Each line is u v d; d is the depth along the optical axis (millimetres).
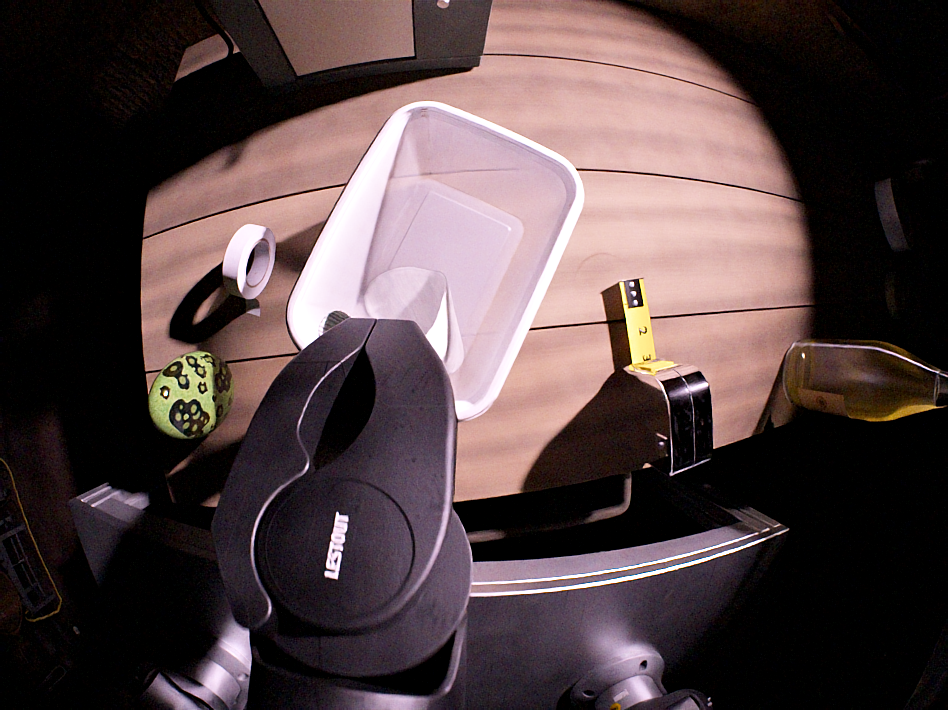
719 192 343
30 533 1002
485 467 333
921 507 958
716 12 298
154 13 188
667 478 510
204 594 236
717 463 1220
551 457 338
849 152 369
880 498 1417
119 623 225
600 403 339
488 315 315
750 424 356
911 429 1141
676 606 270
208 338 309
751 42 337
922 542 826
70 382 1074
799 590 1347
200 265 305
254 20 178
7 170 788
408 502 89
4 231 923
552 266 227
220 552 71
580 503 1179
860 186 373
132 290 1102
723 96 341
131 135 411
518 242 328
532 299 227
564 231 227
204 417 251
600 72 327
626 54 329
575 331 335
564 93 326
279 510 83
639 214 336
